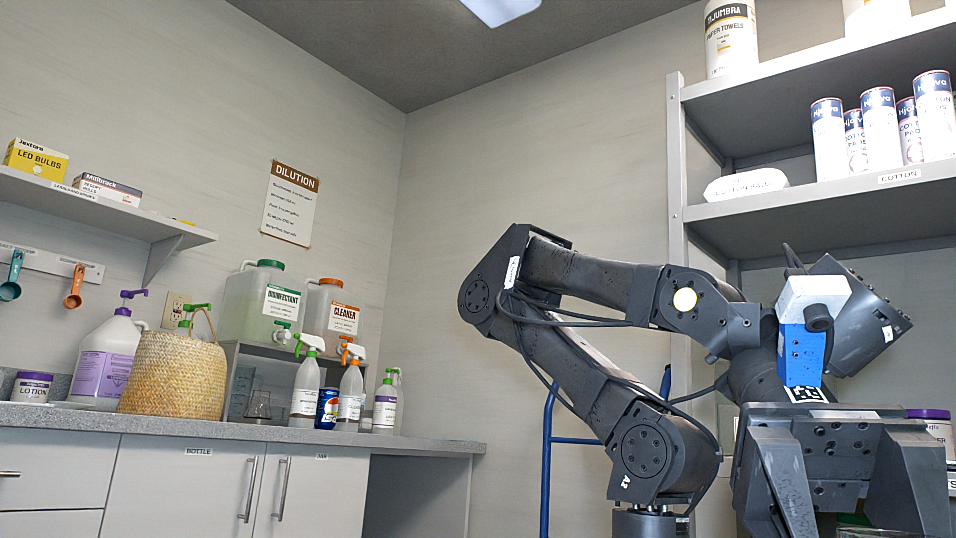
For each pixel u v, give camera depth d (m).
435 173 2.751
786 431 0.384
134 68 2.005
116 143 1.933
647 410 0.525
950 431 1.313
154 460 1.342
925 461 0.359
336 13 2.322
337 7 2.289
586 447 1.955
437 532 2.183
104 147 1.904
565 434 2.013
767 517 0.395
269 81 2.406
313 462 1.655
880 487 0.387
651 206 2.035
